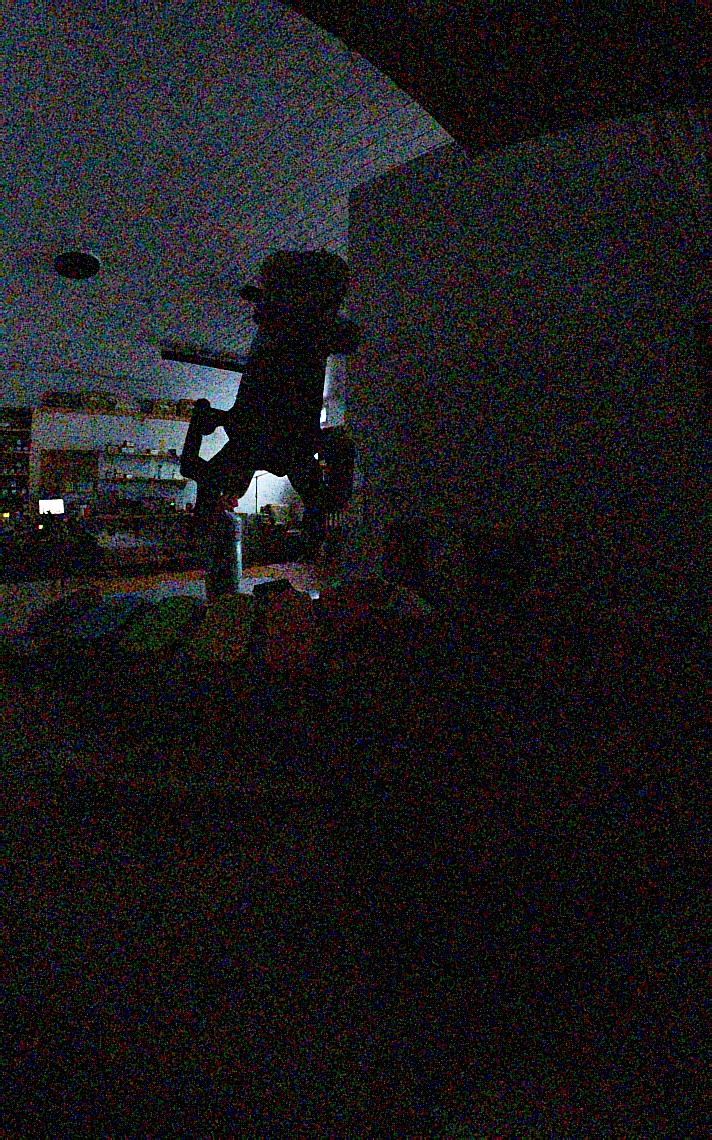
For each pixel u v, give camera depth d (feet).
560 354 2.196
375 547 3.369
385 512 3.276
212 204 5.382
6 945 0.172
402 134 3.795
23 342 9.824
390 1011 0.198
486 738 0.194
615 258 1.806
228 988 0.215
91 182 4.076
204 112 3.189
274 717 0.752
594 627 0.371
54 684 0.665
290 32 2.002
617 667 0.267
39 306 7.843
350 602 1.025
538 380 2.325
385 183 2.950
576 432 2.193
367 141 3.993
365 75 2.720
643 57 0.186
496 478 2.602
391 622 0.402
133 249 6.401
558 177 1.902
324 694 0.246
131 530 16.829
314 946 0.282
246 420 0.995
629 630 0.351
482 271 2.478
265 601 1.346
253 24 1.825
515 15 0.201
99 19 1.184
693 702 0.193
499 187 2.234
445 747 0.188
